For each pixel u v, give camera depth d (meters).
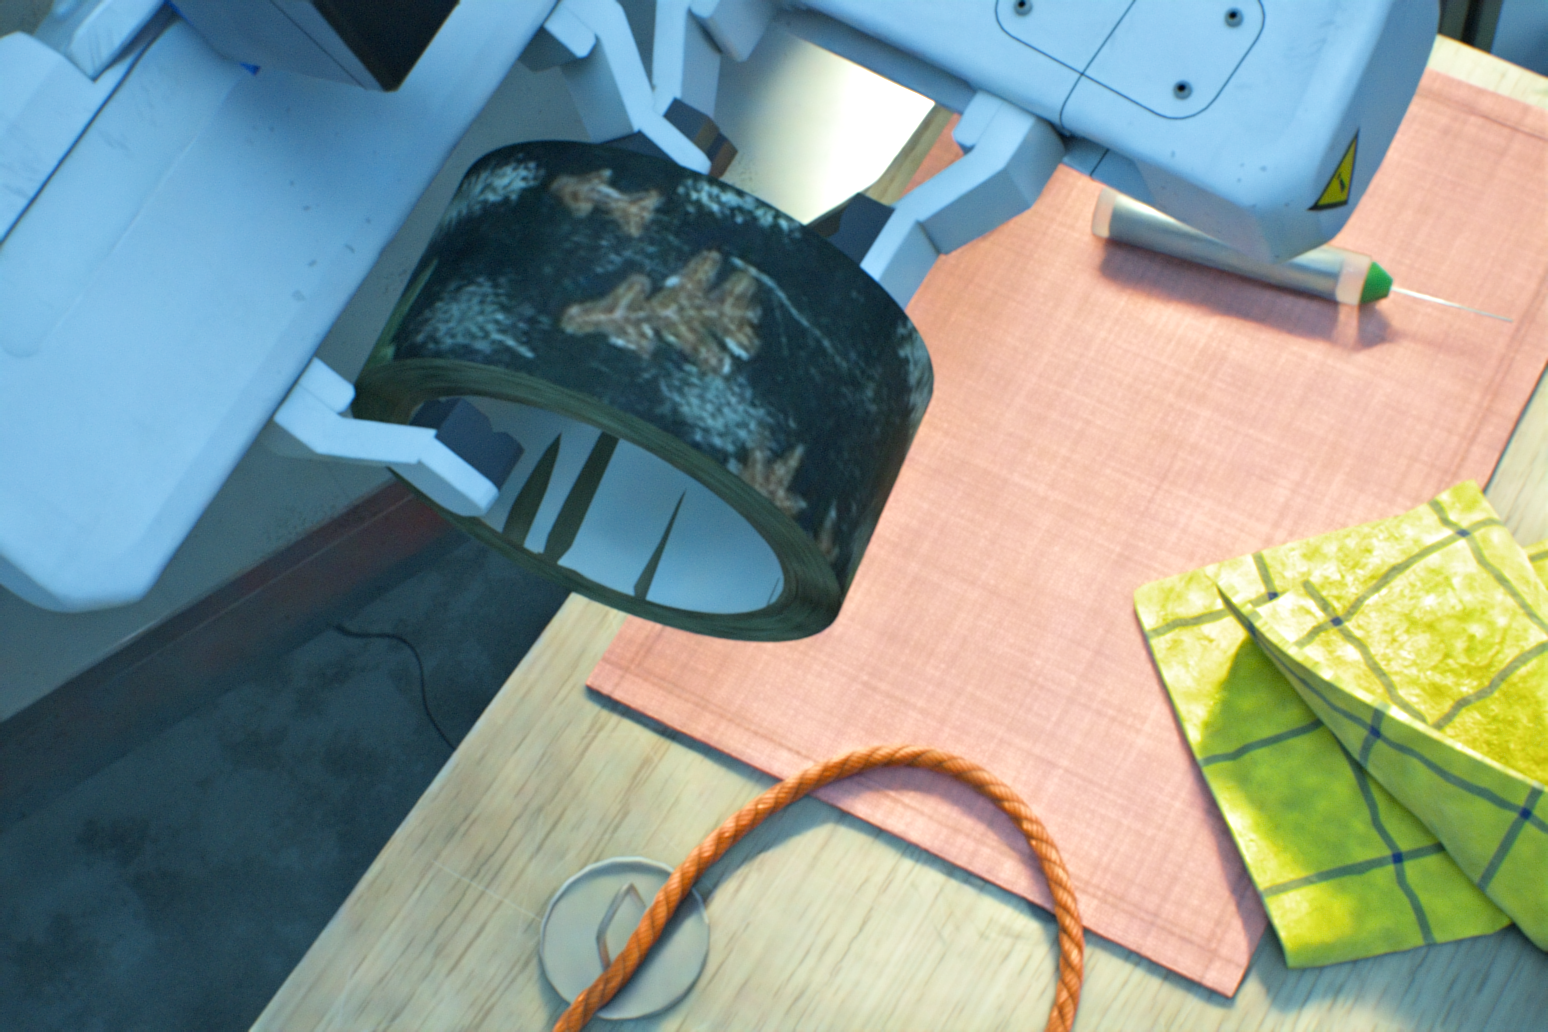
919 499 0.779
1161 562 0.763
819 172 0.958
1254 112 0.483
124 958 1.644
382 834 1.673
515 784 0.747
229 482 0.911
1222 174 0.483
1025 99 0.503
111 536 0.441
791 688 0.752
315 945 0.728
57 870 1.677
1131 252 0.817
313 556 0.916
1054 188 0.832
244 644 0.930
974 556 0.769
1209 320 0.803
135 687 0.909
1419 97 0.838
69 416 0.438
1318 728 0.726
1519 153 0.825
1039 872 0.719
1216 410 0.787
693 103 0.543
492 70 0.477
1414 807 0.699
